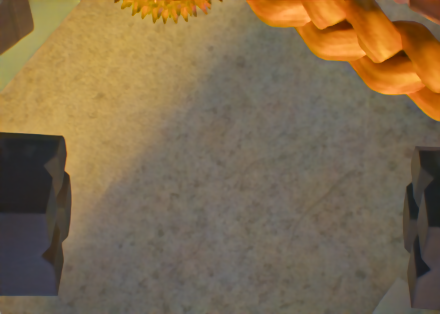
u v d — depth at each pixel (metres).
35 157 0.156
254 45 0.578
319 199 0.542
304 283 0.526
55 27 0.553
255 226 0.539
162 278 0.533
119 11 0.593
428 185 0.153
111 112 0.570
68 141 0.566
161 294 0.530
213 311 0.525
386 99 0.560
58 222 0.165
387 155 0.548
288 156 0.552
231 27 0.583
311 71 0.569
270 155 0.553
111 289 0.533
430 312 0.505
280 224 0.539
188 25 0.586
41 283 0.160
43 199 0.151
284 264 0.531
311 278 0.527
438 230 0.149
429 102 0.227
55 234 0.160
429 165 0.156
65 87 0.578
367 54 0.231
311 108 0.561
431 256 0.152
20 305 0.534
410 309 0.513
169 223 0.544
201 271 0.533
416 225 0.163
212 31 0.583
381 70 0.229
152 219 0.545
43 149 0.157
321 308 0.521
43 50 0.587
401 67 0.227
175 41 0.583
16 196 0.151
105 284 0.535
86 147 0.563
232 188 0.548
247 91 0.568
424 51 0.223
